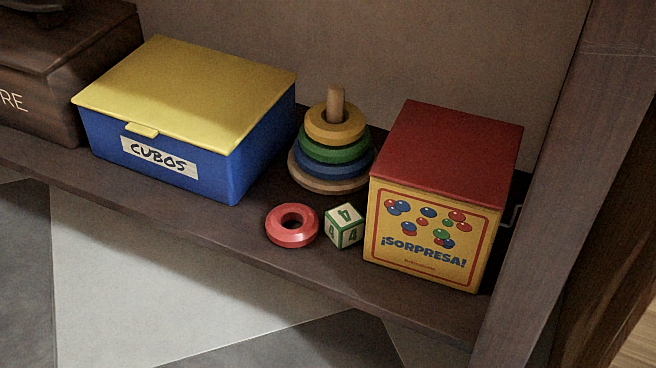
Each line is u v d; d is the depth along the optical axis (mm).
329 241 705
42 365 805
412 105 669
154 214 731
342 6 841
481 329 515
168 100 741
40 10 755
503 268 457
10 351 819
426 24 802
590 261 745
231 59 808
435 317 633
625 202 639
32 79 747
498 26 761
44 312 864
